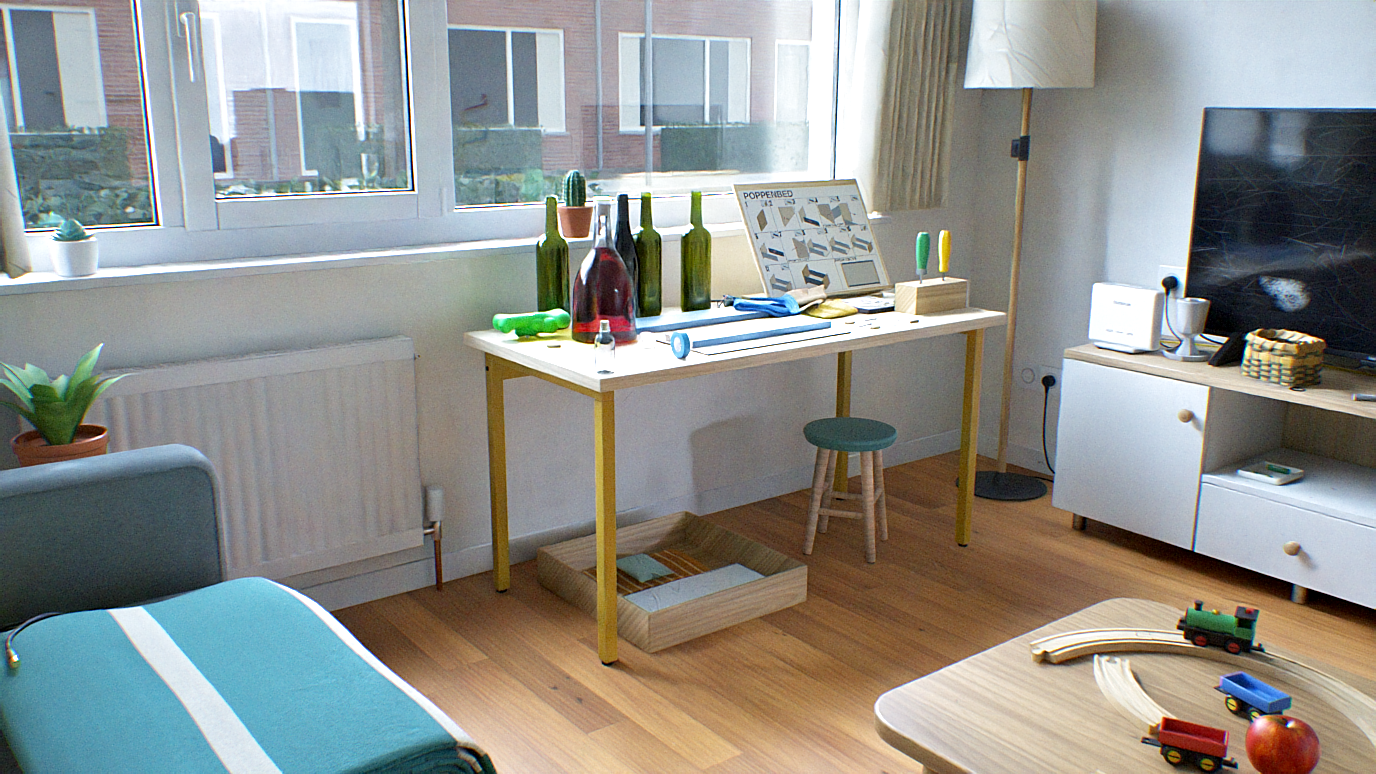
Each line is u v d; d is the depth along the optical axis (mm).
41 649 1390
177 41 2315
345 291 2539
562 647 2481
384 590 2720
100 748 1182
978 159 3708
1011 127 3591
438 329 2690
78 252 2197
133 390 2250
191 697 1302
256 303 2429
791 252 3011
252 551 2453
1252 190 2838
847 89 3450
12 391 2187
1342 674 1422
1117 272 3370
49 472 1663
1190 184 3156
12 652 1372
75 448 1977
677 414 3166
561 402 2932
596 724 2174
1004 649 1484
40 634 1432
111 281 2222
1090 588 2795
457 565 2826
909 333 2701
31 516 1614
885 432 2945
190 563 1758
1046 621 2615
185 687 1325
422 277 2642
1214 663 1449
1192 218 2972
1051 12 3056
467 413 2777
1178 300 2934
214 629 1480
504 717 2197
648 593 2671
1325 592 2617
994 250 3708
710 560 2941
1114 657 1464
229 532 2421
